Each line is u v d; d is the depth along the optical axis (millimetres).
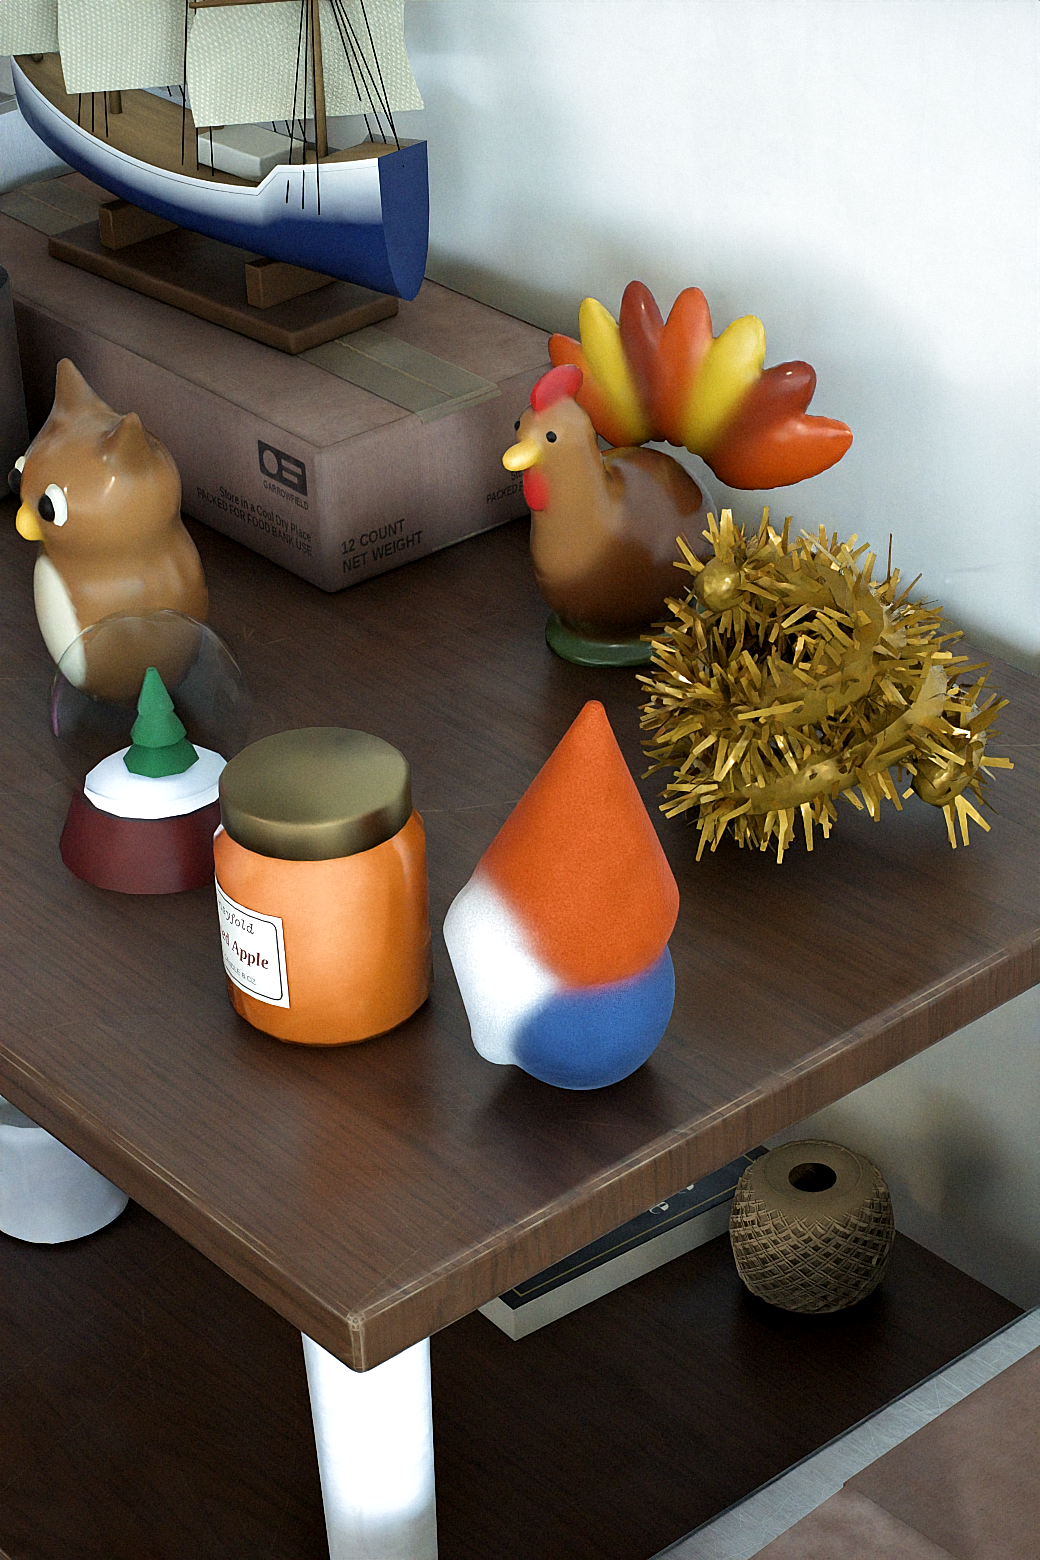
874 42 1483
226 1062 1263
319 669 1524
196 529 1652
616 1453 1578
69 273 1750
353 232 1595
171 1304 1685
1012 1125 1686
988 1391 1225
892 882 1352
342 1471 1226
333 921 1236
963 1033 1689
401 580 1596
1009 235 1463
